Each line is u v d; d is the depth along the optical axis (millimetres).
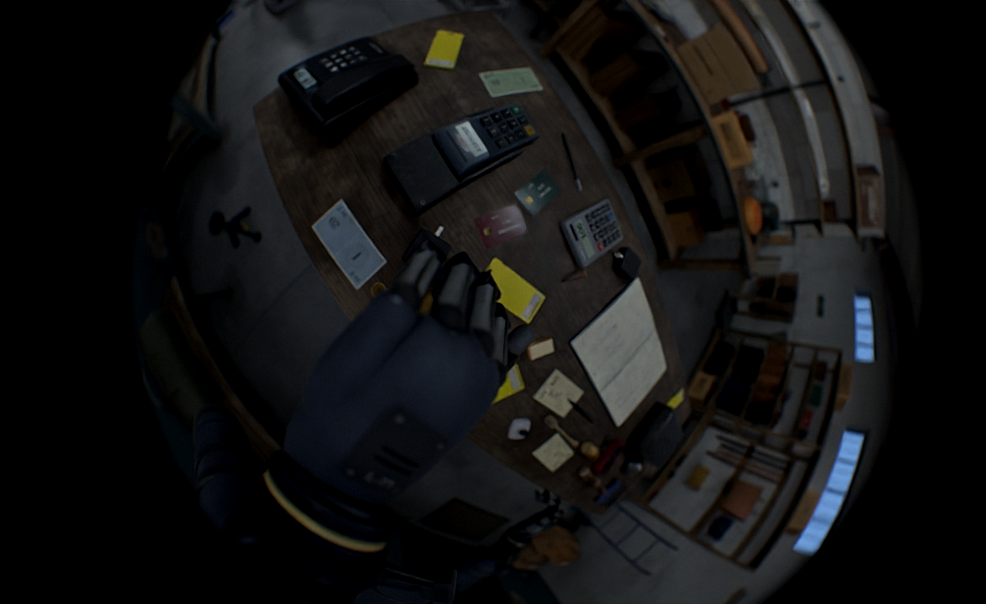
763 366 1815
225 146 537
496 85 401
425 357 82
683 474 1762
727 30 706
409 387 76
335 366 65
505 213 426
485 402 102
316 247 292
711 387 2226
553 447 500
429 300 377
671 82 1420
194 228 477
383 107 317
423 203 332
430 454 78
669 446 613
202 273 544
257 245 773
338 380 63
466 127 331
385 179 336
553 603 901
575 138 488
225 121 481
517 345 158
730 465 1466
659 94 1248
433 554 956
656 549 1154
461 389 90
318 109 208
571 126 482
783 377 1587
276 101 210
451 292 109
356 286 325
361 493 55
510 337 161
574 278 481
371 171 324
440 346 87
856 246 1472
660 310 638
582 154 497
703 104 931
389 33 288
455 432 89
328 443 53
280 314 859
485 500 1406
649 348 609
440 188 343
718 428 1905
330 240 302
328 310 996
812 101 529
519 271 445
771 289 2567
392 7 887
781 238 3222
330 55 212
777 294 2421
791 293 2227
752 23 501
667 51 806
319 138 273
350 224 315
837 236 1983
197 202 468
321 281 975
